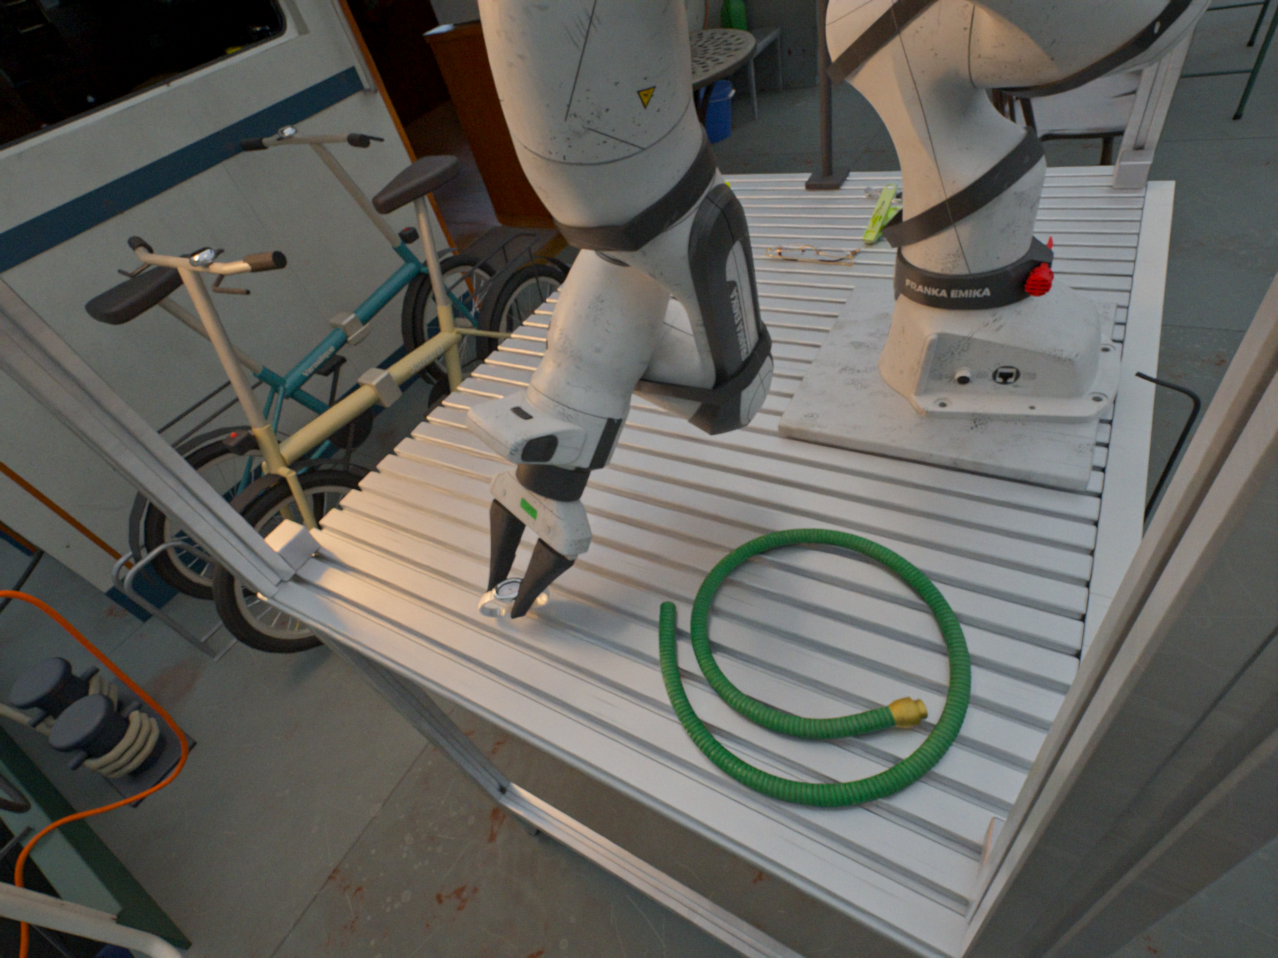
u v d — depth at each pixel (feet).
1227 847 0.554
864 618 1.800
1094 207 2.954
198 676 6.011
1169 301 6.583
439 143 16.826
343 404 5.402
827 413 2.325
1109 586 1.721
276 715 5.512
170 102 5.916
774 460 2.298
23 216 5.285
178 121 5.995
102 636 6.678
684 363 1.830
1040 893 0.811
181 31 26.276
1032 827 0.737
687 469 2.365
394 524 2.524
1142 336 2.331
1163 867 0.627
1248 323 6.137
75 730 4.935
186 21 26.874
